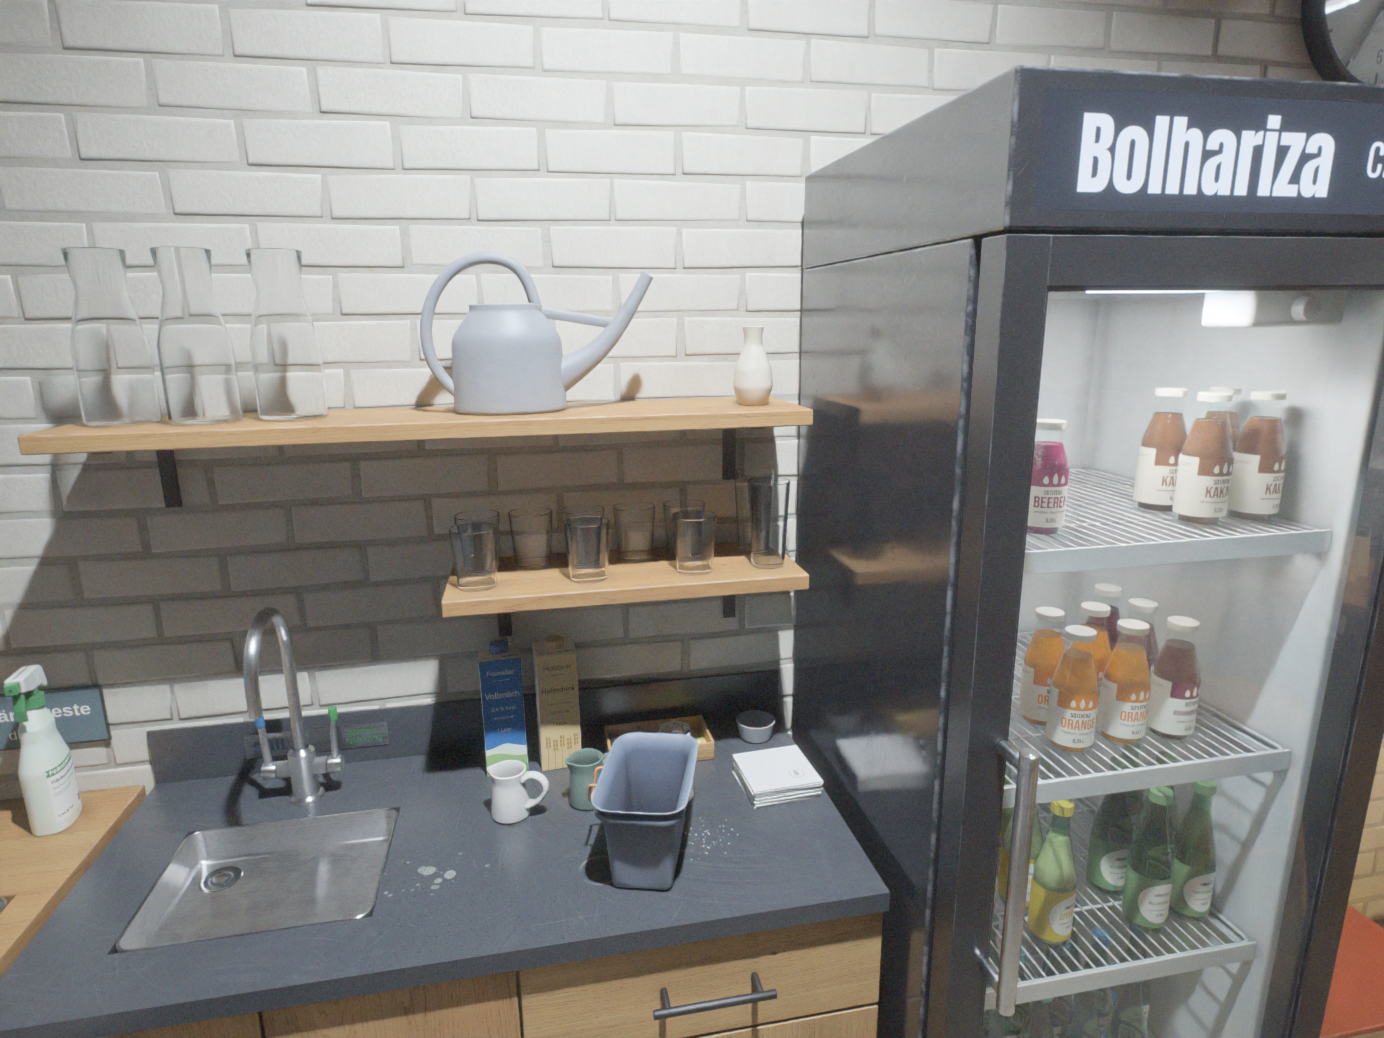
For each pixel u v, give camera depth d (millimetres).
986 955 1007
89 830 1279
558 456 1423
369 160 1259
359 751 1465
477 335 1191
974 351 866
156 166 1208
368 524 1386
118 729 1384
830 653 1357
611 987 1080
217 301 1263
